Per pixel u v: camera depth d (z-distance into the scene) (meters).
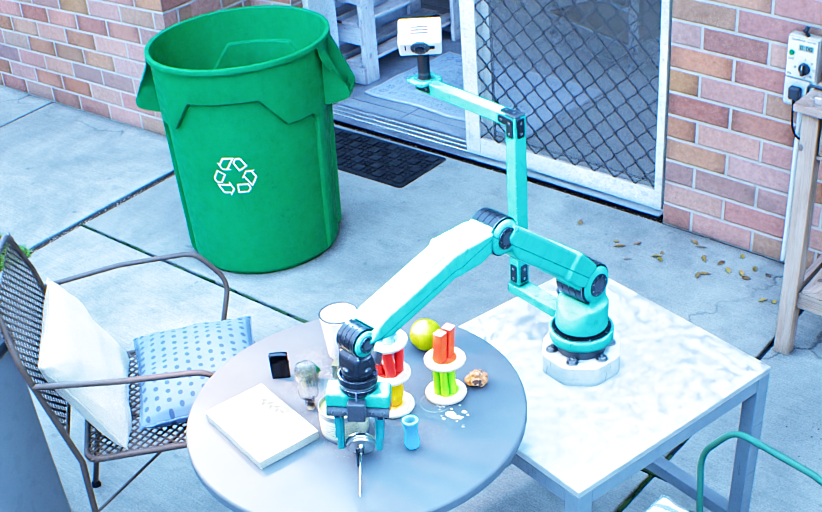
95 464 3.070
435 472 2.044
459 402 2.197
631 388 2.405
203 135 3.619
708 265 3.842
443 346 2.128
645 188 4.137
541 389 2.420
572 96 4.126
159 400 2.571
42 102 5.400
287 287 3.876
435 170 4.498
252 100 3.516
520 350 2.533
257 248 3.879
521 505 2.978
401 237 4.096
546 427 2.321
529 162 4.428
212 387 2.280
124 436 2.556
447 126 4.820
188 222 4.011
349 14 5.412
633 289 3.748
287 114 3.600
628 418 2.328
